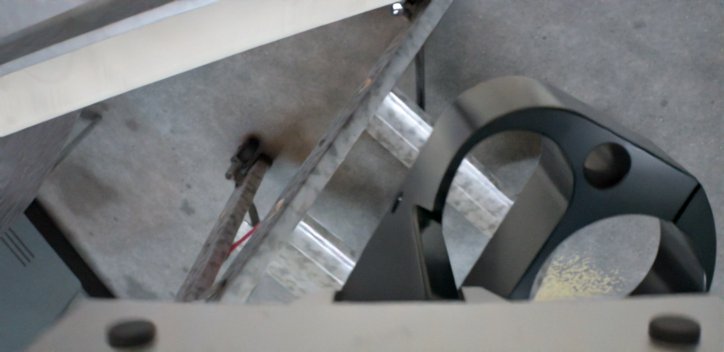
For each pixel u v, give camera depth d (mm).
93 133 1770
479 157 1430
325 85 1439
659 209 169
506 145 1390
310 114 1500
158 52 536
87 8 524
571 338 75
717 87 1165
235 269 891
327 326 81
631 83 1217
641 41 1162
